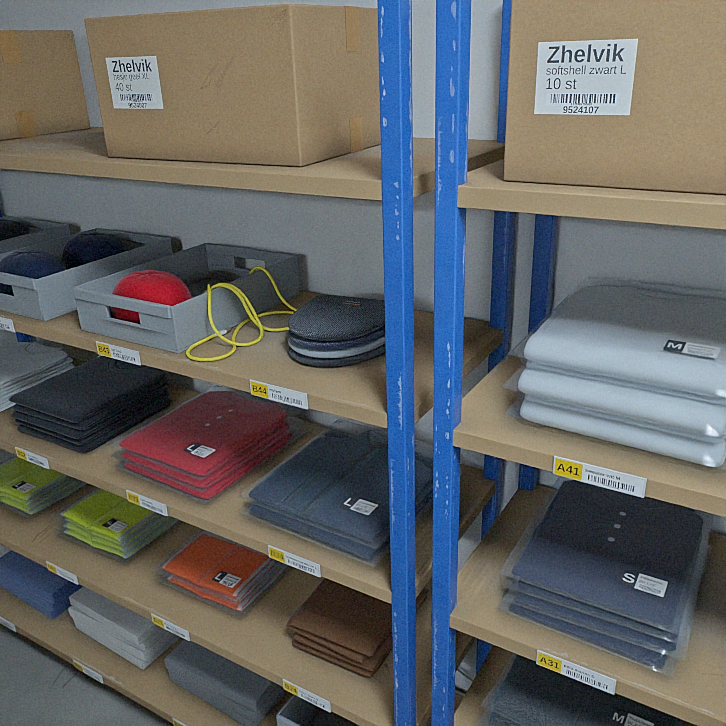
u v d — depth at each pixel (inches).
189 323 57.52
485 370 64.42
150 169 49.69
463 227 39.92
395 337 43.97
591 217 35.21
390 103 38.44
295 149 45.60
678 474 39.03
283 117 45.14
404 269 42.01
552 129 36.46
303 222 68.92
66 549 82.49
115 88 50.68
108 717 84.63
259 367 54.13
